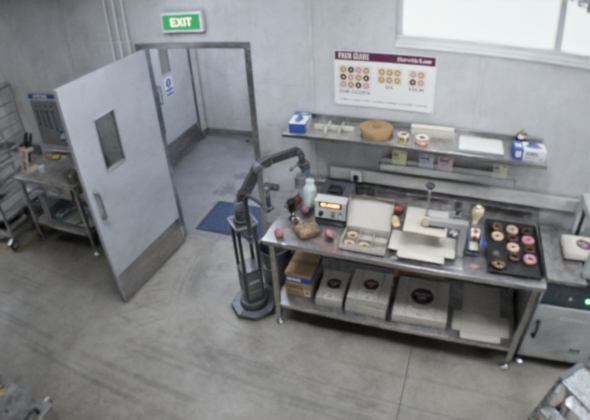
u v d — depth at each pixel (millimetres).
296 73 3299
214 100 6663
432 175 3204
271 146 3732
